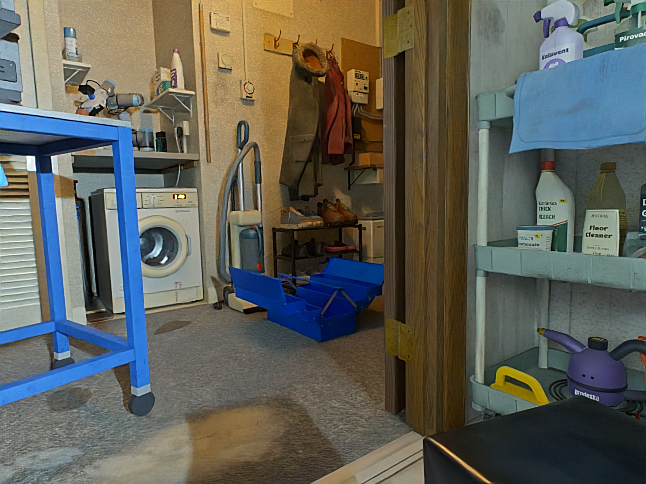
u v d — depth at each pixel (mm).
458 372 1057
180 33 2541
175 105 2702
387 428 1114
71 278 2110
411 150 1033
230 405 1261
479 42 1034
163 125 2957
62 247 2054
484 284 1026
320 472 940
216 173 2525
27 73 1934
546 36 1021
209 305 2500
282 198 2816
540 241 1055
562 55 972
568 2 966
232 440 1075
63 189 2060
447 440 345
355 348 1719
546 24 1018
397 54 1051
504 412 996
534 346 1323
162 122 2970
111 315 2296
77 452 1039
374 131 3248
